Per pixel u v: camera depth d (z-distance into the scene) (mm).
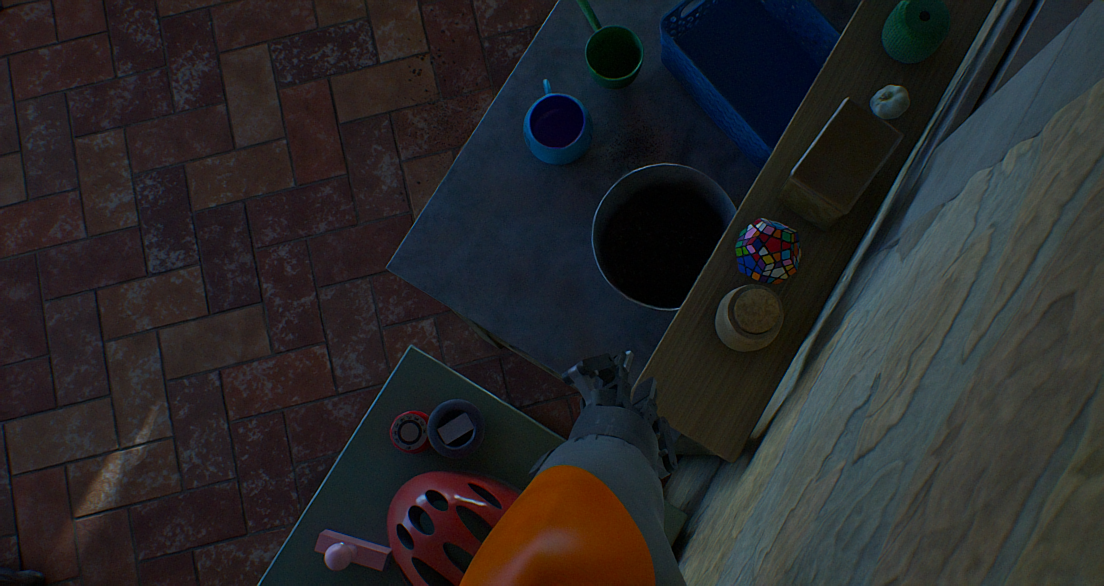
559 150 1380
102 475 2254
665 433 816
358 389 2274
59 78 2444
